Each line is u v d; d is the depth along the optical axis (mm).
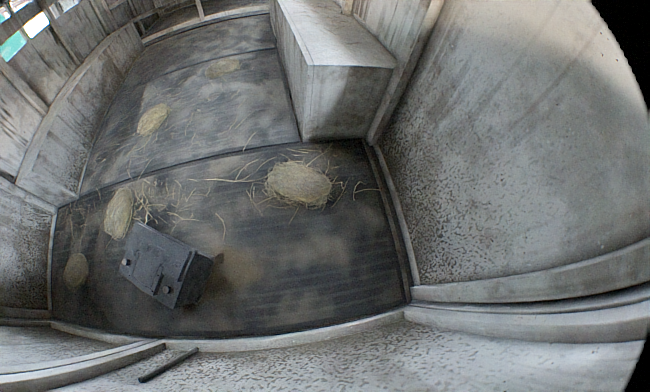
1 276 282
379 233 744
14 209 429
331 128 810
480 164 358
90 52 817
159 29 1481
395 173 779
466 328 322
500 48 178
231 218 758
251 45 1143
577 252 125
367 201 780
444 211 527
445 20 267
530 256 240
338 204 775
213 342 593
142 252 524
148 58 1204
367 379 284
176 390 280
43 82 459
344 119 763
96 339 548
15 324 271
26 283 465
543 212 205
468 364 204
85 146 842
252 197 781
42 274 612
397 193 794
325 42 558
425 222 632
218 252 719
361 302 671
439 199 542
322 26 611
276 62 1056
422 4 268
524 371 108
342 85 593
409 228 741
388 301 671
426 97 478
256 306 667
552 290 158
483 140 329
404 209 759
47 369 134
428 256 633
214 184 798
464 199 436
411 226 725
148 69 1130
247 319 653
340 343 526
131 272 505
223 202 775
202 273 649
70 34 486
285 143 860
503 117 253
